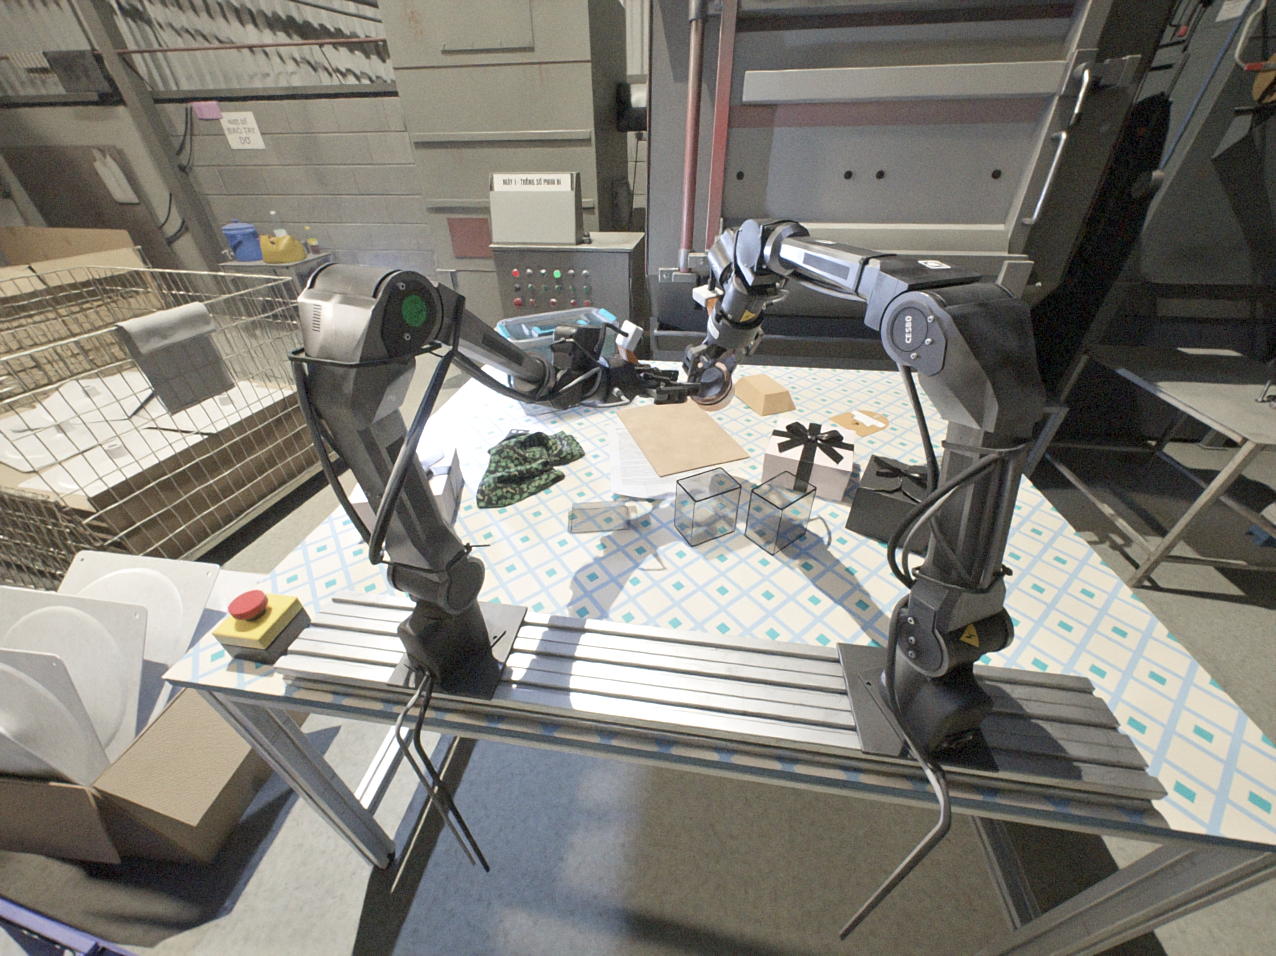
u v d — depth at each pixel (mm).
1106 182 2128
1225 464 2264
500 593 701
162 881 1020
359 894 998
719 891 995
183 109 3549
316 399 362
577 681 542
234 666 607
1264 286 1995
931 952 916
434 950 927
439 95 1999
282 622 613
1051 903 973
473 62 1918
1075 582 705
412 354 366
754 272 605
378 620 617
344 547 786
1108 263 2097
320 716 1312
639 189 3397
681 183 1472
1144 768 465
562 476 934
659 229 1542
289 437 1993
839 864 1030
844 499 875
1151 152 1929
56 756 902
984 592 385
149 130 3567
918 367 375
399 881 1015
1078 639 625
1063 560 742
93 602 949
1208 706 550
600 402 721
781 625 649
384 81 3353
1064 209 1359
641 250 2024
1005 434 351
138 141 3718
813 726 504
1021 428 354
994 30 1198
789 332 1818
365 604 643
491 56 1899
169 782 896
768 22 1255
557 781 1171
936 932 939
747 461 984
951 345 348
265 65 3399
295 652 583
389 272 344
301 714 1286
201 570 1061
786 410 1160
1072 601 677
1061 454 2353
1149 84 1950
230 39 3342
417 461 418
